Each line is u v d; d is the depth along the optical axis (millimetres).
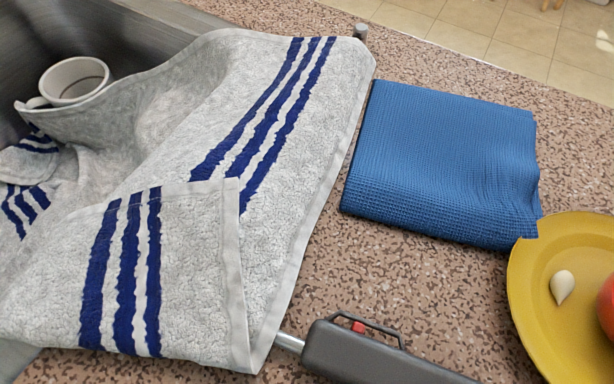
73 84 460
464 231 245
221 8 388
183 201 223
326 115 283
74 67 447
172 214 220
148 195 226
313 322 206
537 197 270
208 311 201
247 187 233
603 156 304
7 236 410
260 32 352
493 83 346
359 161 275
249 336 201
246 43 344
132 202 229
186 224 218
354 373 190
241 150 252
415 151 289
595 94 1653
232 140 258
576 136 314
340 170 283
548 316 222
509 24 1913
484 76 350
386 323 223
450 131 302
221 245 210
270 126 265
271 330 201
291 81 297
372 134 298
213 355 193
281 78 311
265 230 224
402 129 300
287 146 258
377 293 233
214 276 206
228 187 226
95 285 207
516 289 222
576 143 310
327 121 282
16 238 409
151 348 196
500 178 263
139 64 458
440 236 250
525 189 260
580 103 337
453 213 247
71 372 201
